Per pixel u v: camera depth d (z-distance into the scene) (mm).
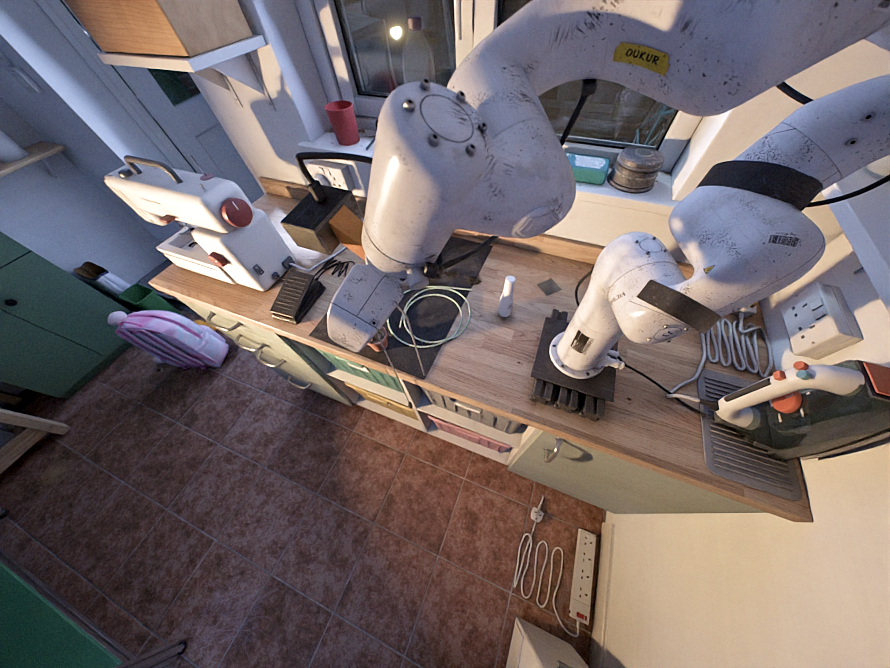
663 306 330
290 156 1003
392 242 219
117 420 1585
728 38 157
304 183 1083
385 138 155
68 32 1166
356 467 1407
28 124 1474
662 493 728
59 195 1632
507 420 857
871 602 403
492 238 297
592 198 714
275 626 1098
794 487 528
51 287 1458
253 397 1635
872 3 145
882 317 493
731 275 287
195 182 672
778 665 486
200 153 1671
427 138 151
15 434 1406
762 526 586
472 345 729
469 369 691
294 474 1399
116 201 1836
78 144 1454
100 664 892
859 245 377
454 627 1080
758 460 552
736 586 600
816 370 423
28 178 1521
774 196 282
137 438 1525
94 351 1746
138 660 930
